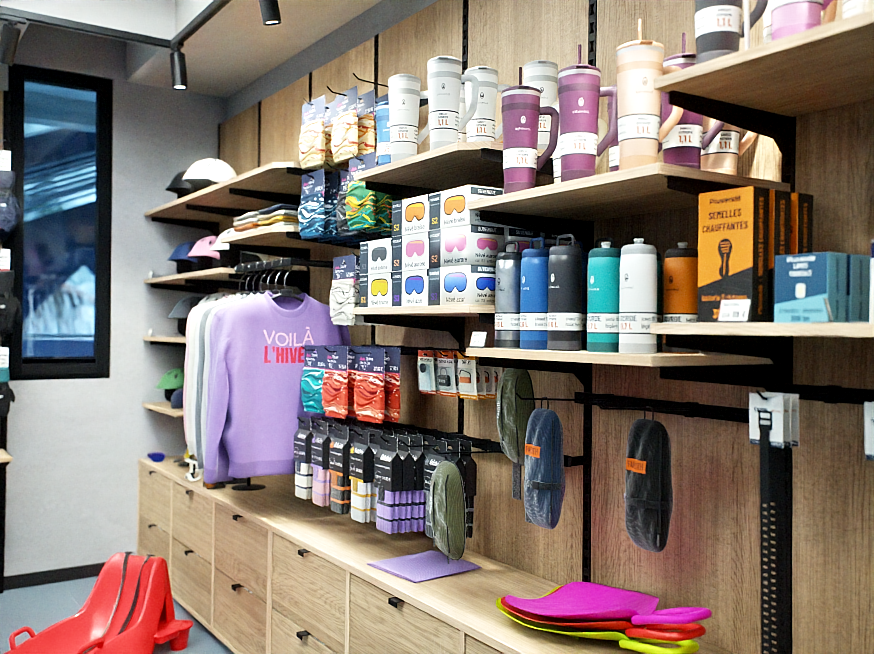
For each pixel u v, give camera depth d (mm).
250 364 3124
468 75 2357
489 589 2379
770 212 1614
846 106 1742
